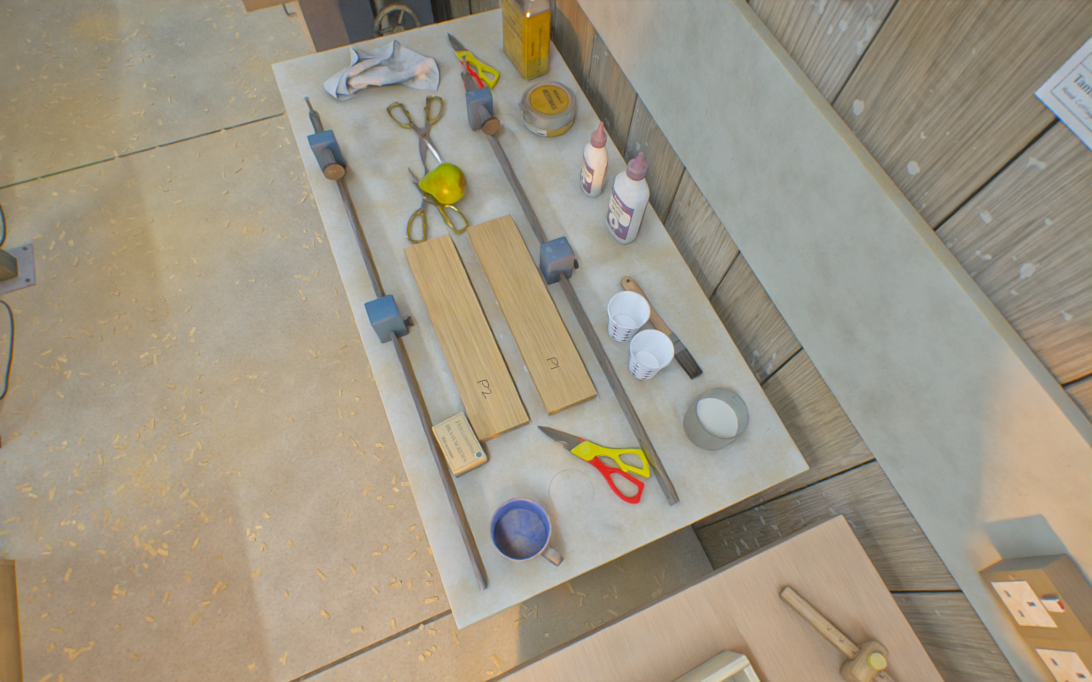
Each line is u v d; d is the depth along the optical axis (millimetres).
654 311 1017
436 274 1017
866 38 601
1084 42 433
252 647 1526
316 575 1604
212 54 2387
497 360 956
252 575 1596
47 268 1952
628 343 1004
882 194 628
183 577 1587
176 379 1815
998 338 561
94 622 1533
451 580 837
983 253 565
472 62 1250
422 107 1203
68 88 2278
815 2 645
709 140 894
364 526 1662
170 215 2058
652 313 1015
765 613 820
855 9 601
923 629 861
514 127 1192
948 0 513
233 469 1711
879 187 629
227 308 1922
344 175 1123
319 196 1100
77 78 2301
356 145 1154
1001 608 680
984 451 623
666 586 1634
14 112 2217
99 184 2100
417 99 1211
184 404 1784
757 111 768
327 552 1630
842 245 710
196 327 1889
